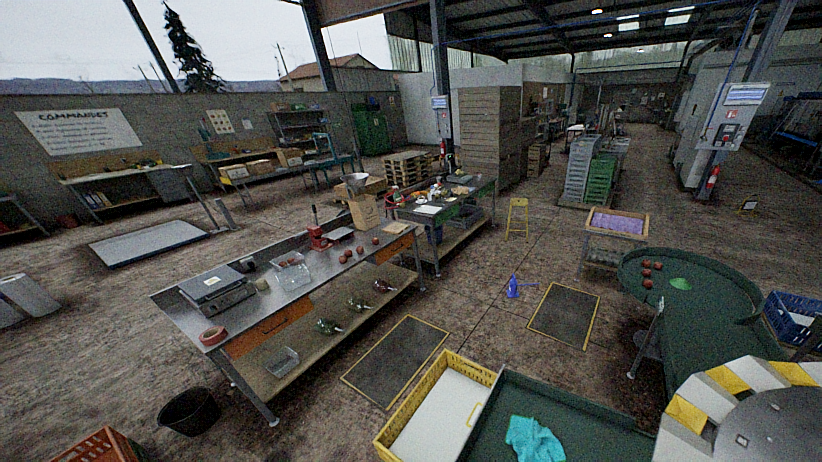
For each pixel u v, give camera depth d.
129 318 3.006
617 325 2.672
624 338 2.529
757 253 3.722
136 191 6.281
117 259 4.039
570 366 2.291
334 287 3.375
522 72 9.479
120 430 1.961
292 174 8.755
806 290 3.026
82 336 2.791
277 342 2.334
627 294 3.071
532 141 7.456
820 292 2.989
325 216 5.465
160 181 6.097
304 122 9.111
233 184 5.487
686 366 1.334
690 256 2.348
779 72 11.284
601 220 3.042
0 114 4.746
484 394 1.560
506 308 2.938
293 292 1.911
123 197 6.136
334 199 6.128
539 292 3.155
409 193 3.643
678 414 0.991
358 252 2.334
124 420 2.023
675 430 0.903
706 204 5.327
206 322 1.676
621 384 2.136
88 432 1.957
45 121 5.113
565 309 2.884
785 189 5.923
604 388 2.112
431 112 12.052
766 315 2.033
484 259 3.829
